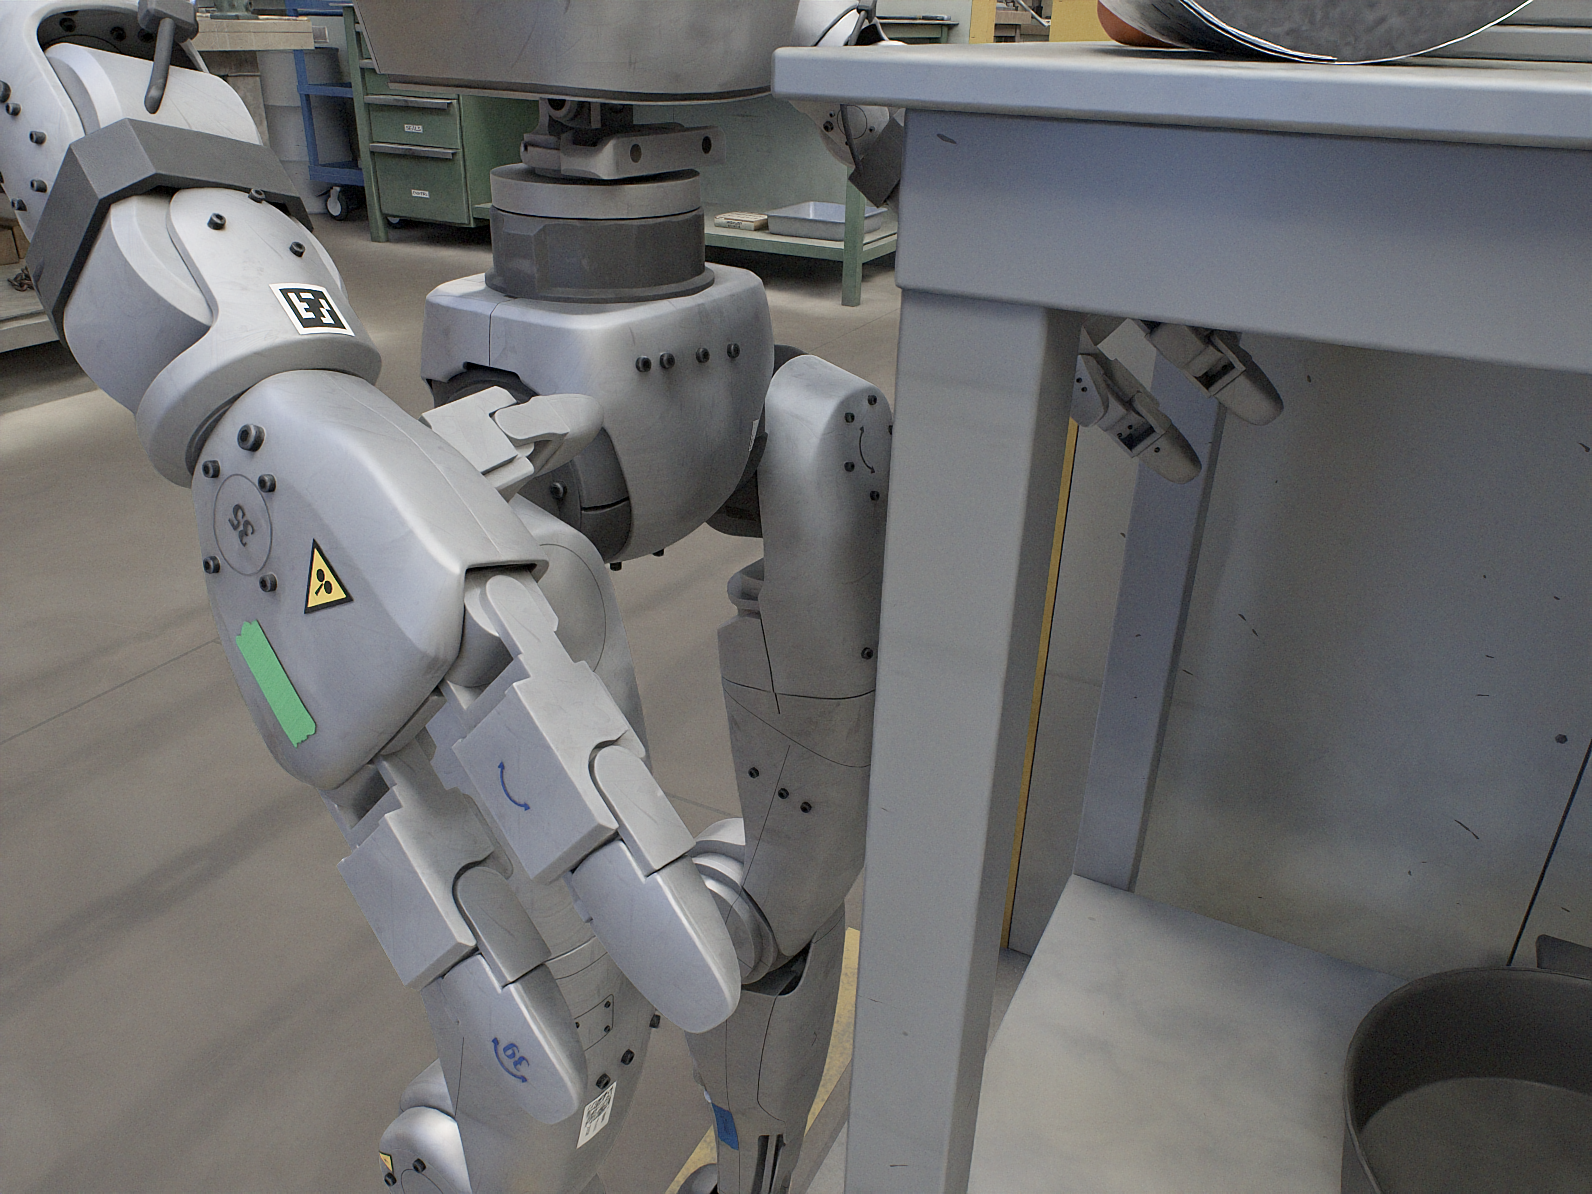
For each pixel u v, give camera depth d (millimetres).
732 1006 237
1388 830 1004
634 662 1766
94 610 1871
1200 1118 812
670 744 1571
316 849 1358
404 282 4126
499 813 250
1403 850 1005
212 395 272
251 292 277
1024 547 410
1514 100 266
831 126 614
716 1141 866
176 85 302
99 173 278
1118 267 348
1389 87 276
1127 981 927
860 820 670
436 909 267
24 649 1754
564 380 450
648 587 1996
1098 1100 824
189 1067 1077
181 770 1490
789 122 4567
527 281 465
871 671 620
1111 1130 801
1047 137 343
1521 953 992
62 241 289
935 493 411
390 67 436
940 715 445
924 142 360
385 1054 1096
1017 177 351
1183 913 999
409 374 3105
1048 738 1121
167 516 2216
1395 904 1026
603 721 251
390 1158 575
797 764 654
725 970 237
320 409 265
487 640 251
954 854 467
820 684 620
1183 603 910
